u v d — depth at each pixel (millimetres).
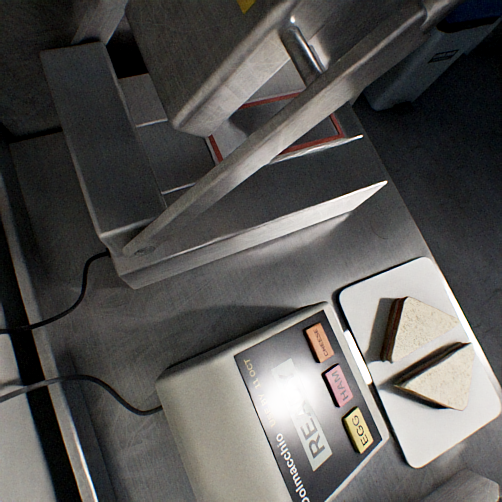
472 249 1730
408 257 576
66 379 368
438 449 479
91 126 310
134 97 417
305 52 195
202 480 289
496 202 1863
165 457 416
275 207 414
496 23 1936
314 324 381
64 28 370
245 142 217
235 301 492
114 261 356
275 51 216
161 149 404
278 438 307
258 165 239
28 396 380
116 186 299
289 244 536
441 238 1707
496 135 2024
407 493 464
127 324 452
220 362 309
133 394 429
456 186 1831
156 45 252
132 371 437
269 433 304
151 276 415
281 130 203
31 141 495
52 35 371
